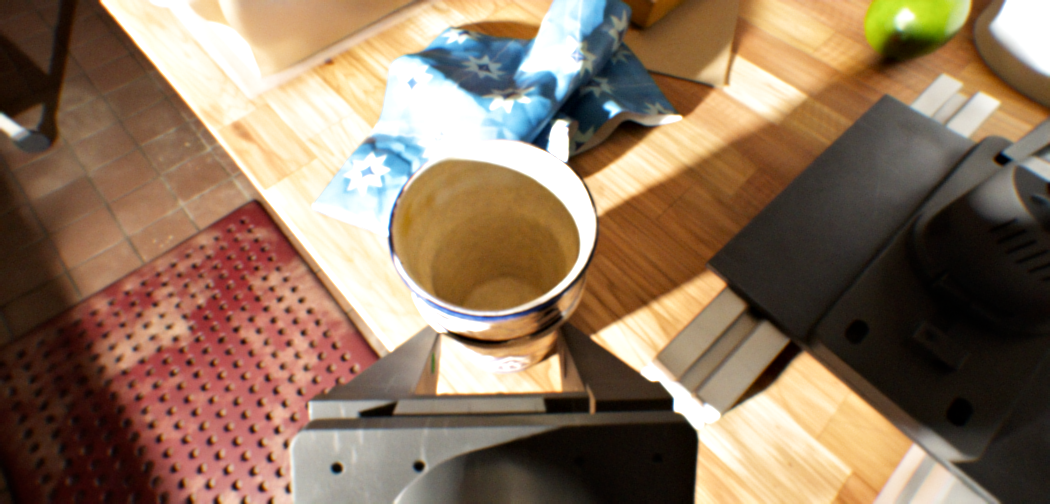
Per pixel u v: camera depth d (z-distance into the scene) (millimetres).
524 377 264
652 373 249
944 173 276
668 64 387
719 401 218
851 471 240
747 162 339
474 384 262
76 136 1548
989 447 203
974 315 214
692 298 287
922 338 207
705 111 363
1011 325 212
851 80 381
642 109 340
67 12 1860
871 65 389
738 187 328
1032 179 193
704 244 306
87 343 1198
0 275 1302
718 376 224
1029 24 358
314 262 1321
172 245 1348
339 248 304
